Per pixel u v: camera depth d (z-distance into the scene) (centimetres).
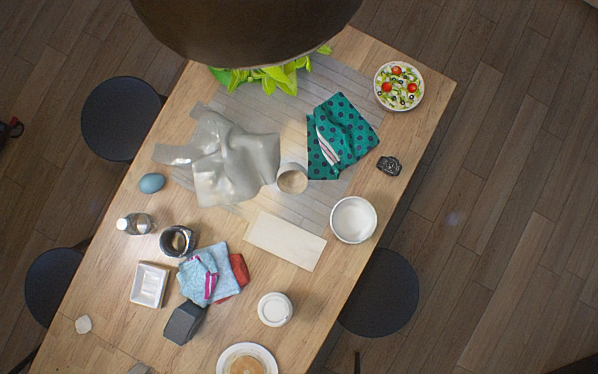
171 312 125.6
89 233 222.0
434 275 220.0
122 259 126.6
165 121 128.8
